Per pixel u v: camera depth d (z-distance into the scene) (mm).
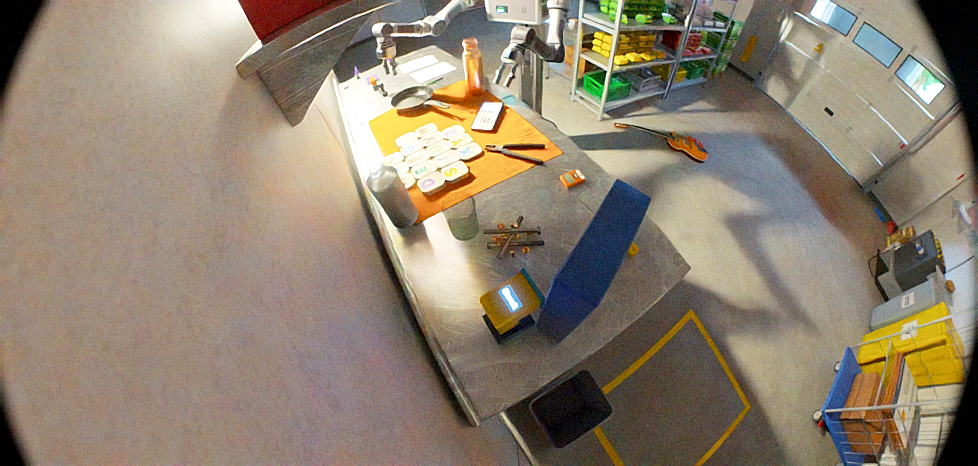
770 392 988
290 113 347
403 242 756
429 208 799
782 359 1057
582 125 2221
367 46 4150
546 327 551
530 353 584
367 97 1208
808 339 1045
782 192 1671
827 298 1118
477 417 503
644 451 1052
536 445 1174
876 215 1263
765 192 1696
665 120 2216
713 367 1182
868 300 934
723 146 2006
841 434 526
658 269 633
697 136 2087
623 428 1142
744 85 2696
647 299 602
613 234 366
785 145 1985
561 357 571
